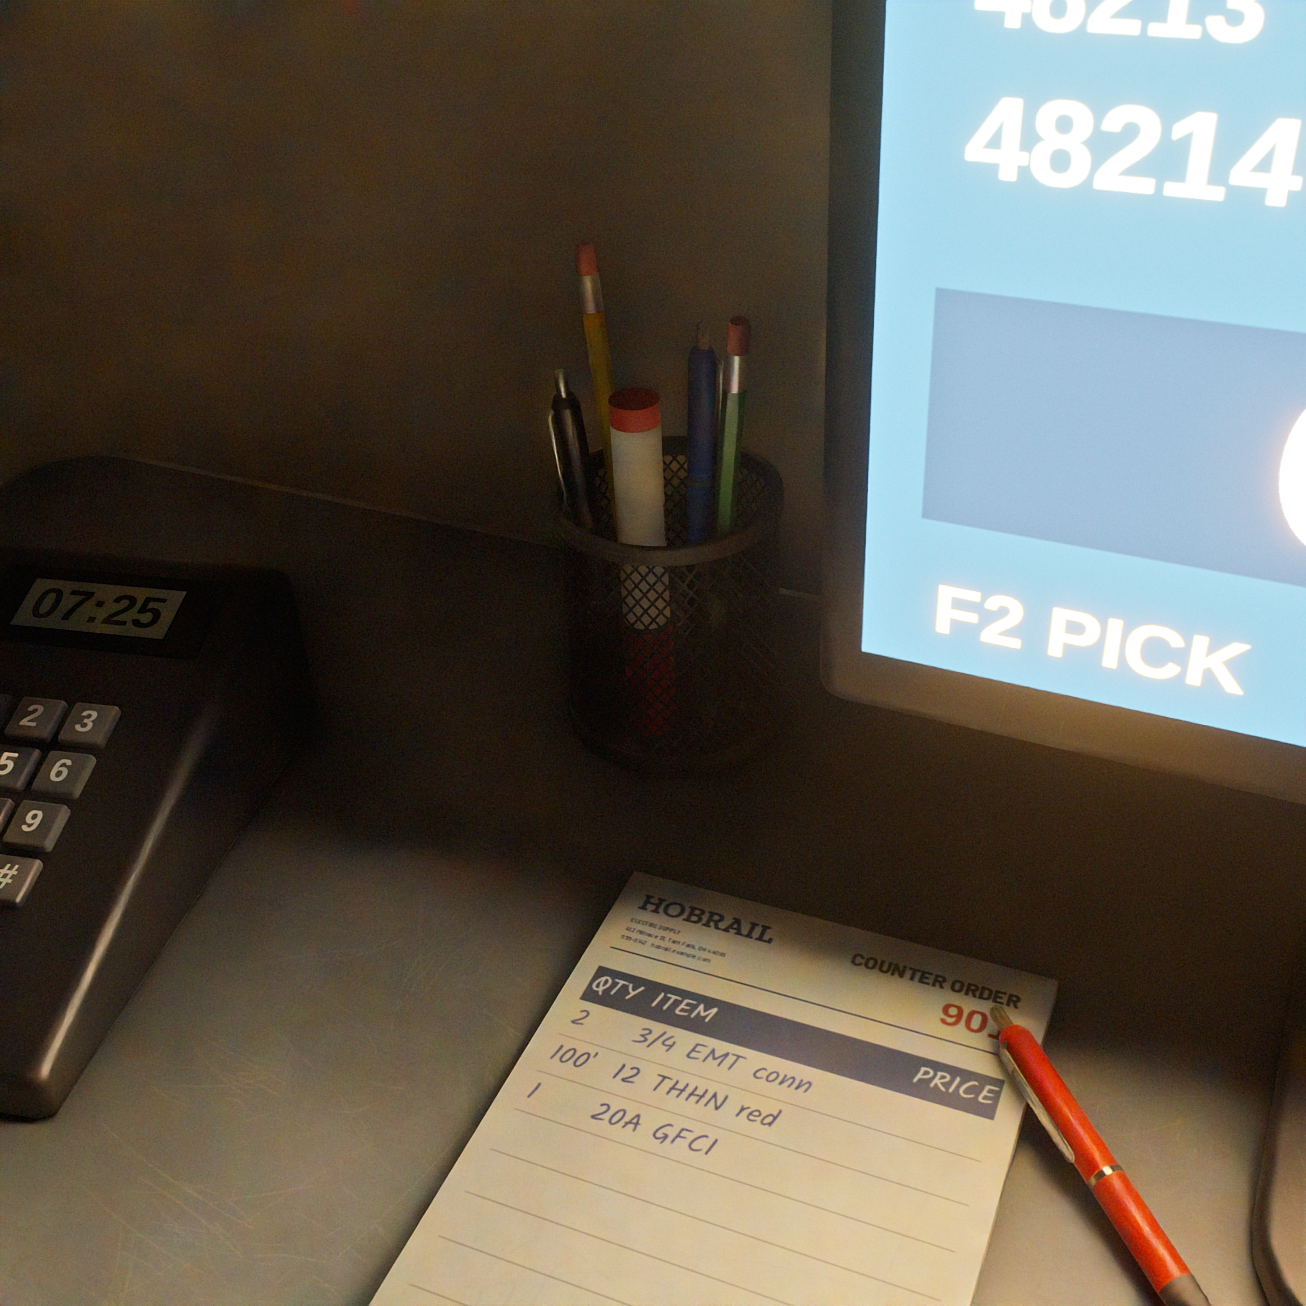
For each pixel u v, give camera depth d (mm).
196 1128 444
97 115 728
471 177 659
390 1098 450
